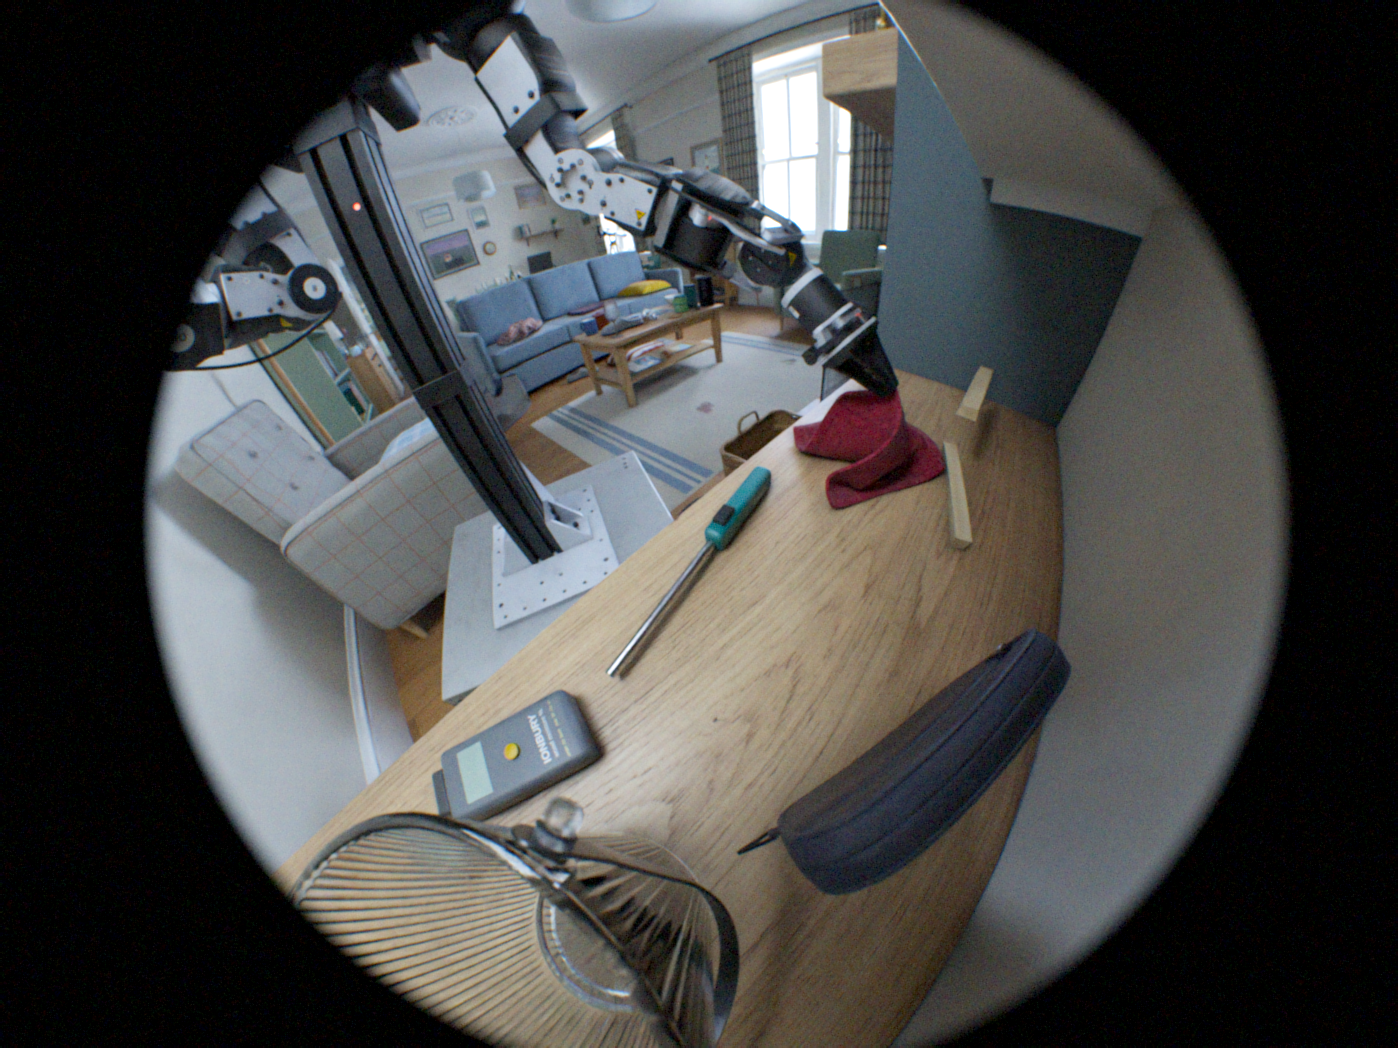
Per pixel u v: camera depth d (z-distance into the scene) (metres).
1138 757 0.081
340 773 0.399
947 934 0.098
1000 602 0.247
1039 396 0.434
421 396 0.281
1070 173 0.172
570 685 0.240
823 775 0.182
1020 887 0.092
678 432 1.640
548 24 1.012
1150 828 0.054
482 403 0.348
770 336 2.684
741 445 1.150
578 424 1.839
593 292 2.609
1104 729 0.113
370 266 0.181
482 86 0.136
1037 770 0.147
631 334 1.648
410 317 0.230
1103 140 0.092
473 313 1.979
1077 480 0.298
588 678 0.244
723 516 0.312
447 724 0.213
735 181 2.624
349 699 0.578
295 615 0.554
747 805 0.175
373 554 0.667
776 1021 0.079
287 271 0.154
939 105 0.251
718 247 0.288
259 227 0.108
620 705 0.228
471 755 0.178
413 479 0.687
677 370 2.249
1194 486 0.108
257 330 0.142
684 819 0.171
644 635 0.254
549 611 0.458
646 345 2.464
